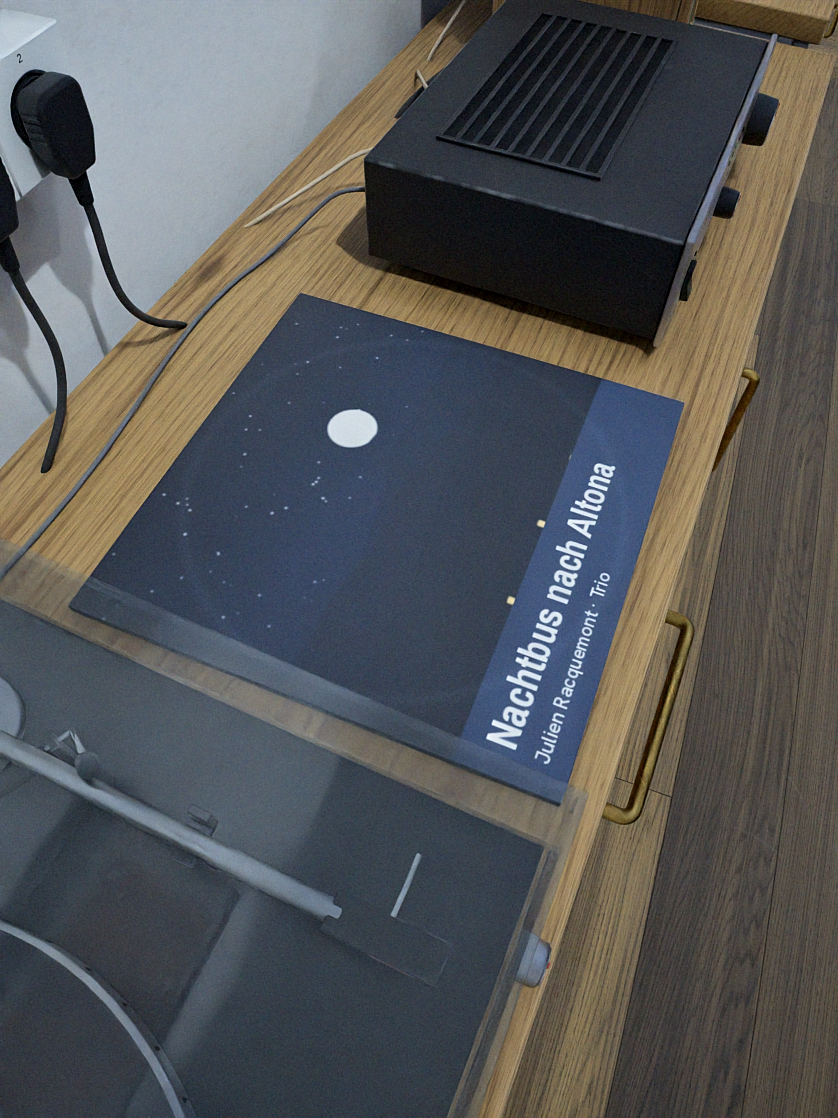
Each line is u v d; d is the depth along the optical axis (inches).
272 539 20.00
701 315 25.11
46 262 21.59
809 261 72.71
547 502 20.69
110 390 23.16
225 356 23.94
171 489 20.84
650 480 21.11
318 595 19.13
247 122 27.68
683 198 21.98
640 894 42.94
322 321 24.39
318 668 18.09
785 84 33.30
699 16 36.42
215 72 25.13
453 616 18.85
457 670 18.09
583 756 17.30
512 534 20.13
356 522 20.30
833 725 48.24
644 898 42.83
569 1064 38.59
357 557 19.73
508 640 18.51
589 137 23.61
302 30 28.66
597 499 20.75
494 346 24.24
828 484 58.43
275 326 24.26
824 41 96.96
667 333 24.63
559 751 17.07
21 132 17.46
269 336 24.02
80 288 23.15
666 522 20.71
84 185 18.89
